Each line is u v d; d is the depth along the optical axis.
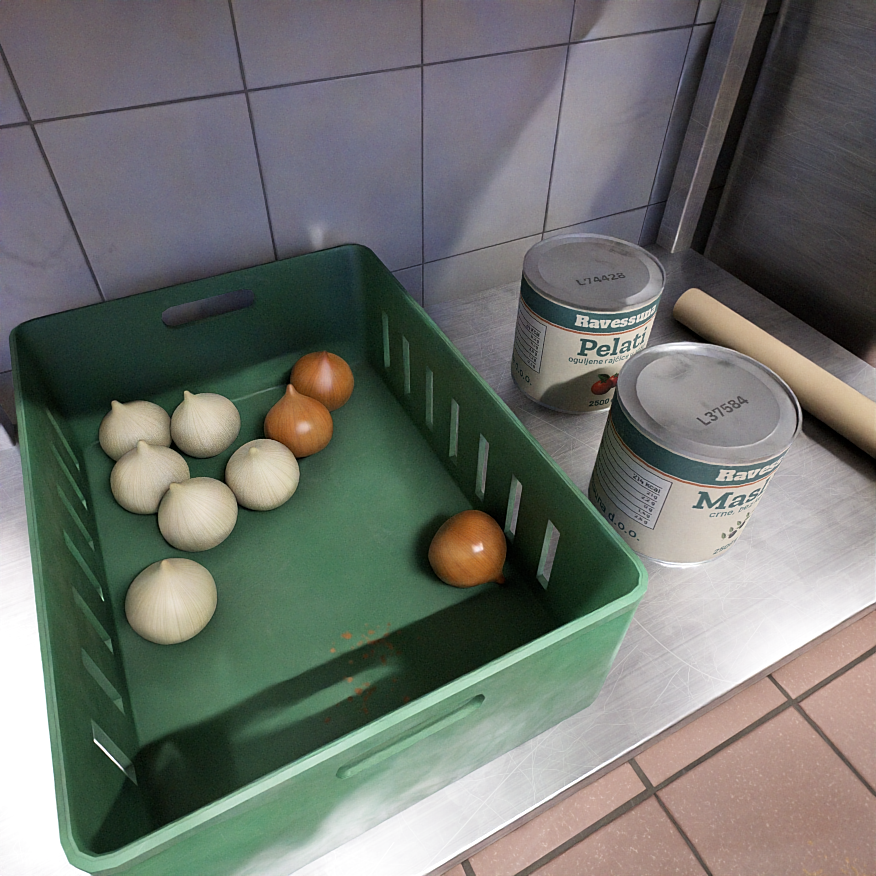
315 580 0.613
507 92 0.814
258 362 0.769
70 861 0.315
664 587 0.621
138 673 0.548
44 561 0.435
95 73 0.607
